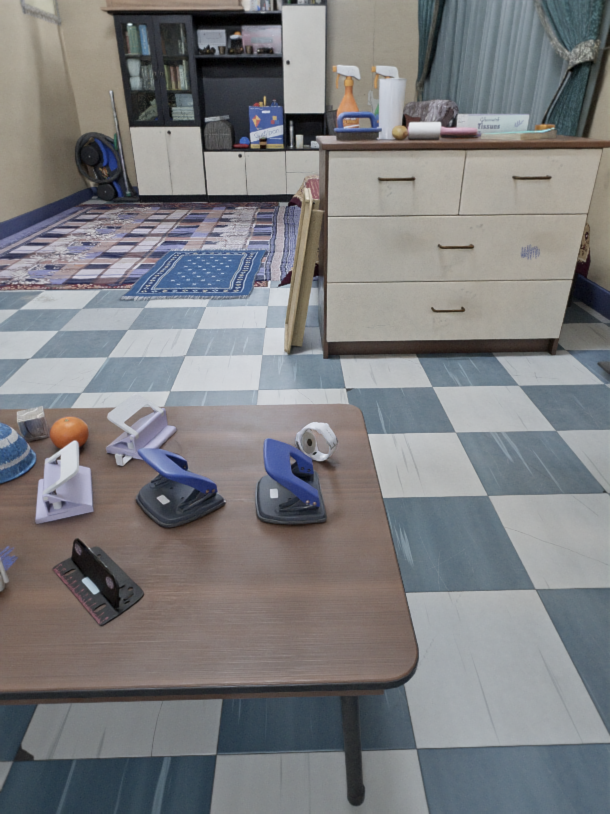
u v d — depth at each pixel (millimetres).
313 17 4822
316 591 662
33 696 555
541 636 991
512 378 1931
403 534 1229
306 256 1959
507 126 2000
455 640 984
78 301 2734
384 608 639
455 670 932
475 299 1974
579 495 1349
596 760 802
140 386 1893
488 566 1142
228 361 2075
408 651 588
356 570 692
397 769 793
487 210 1827
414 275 1926
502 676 921
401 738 832
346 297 1959
